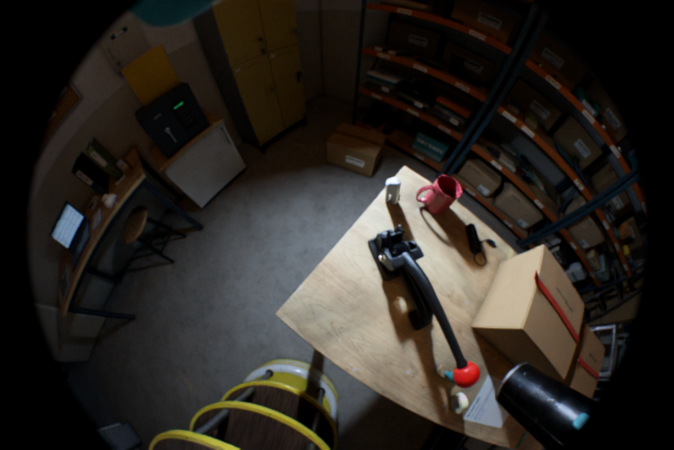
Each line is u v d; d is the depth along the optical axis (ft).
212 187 4.394
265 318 3.640
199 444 0.570
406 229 1.599
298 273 4.043
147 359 2.867
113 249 3.237
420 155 4.958
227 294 3.802
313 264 4.127
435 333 1.253
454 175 4.712
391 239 1.465
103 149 1.784
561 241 3.376
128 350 2.831
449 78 2.664
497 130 3.762
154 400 2.369
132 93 1.802
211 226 4.464
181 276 3.899
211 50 2.349
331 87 6.507
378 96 4.216
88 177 1.497
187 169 3.408
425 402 1.022
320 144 5.608
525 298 0.856
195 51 2.313
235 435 1.098
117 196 2.015
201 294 3.760
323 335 1.264
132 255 4.012
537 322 0.723
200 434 0.653
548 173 3.223
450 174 4.703
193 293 3.754
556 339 0.646
